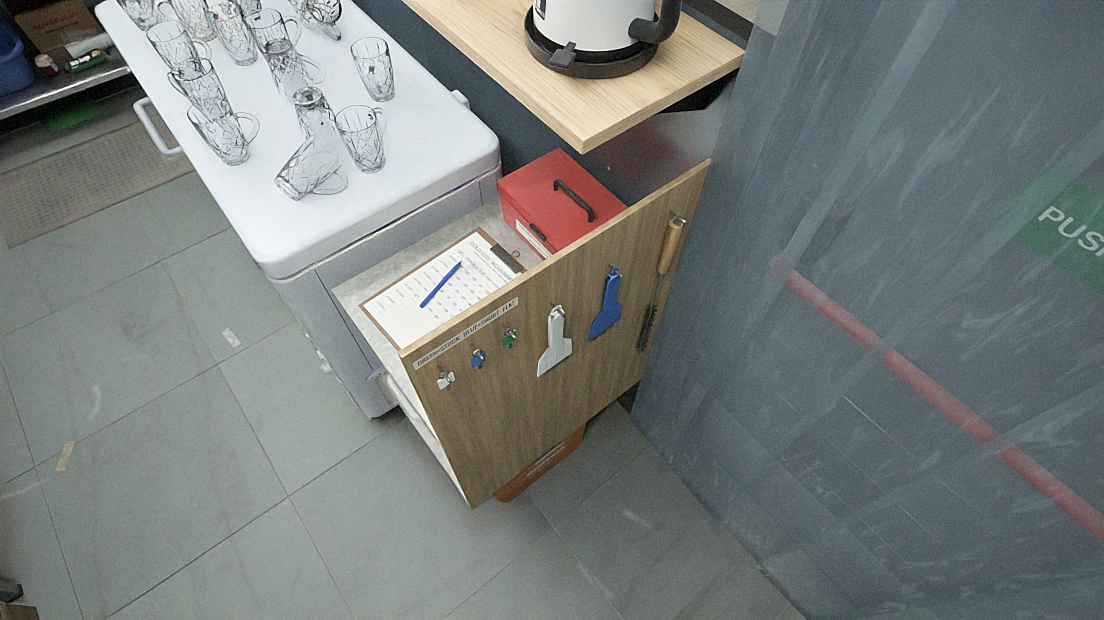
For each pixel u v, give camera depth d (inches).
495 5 31.76
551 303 34.60
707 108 34.33
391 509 65.94
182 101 52.66
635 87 28.05
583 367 47.03
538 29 28.41
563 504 66.57
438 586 61.68
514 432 46.98
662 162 40.46
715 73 29.30
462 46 30.34
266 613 60.03
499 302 30.64
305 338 77.94
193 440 69.96
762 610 60.97
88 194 91.26
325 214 45.52
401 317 44.84
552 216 44.78
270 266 43.49
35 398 72.56
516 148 57.84
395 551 63.51
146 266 84.03
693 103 33.22
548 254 46.26
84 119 100.93
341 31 59.06
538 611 60.56
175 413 71.80
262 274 83.60
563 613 60.50
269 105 52.56
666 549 64.11
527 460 55.22
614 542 64.42
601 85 28.09
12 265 83.71
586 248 32.88
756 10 28.29
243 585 61.42
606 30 26.69
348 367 58.42
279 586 61.43
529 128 53.41
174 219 88.98
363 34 58.84
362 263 49.28
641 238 36.90
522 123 53.99
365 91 53.89
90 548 63.14
